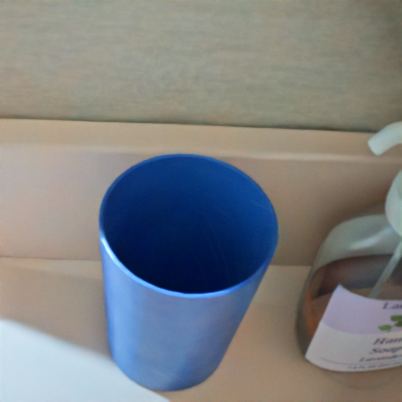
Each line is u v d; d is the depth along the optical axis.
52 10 0.383
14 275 0.480
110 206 0.396
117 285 0.378
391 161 0.420
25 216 0.458
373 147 0.336
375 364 0.430
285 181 0.432
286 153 0.419
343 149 0.422
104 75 0.411
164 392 0.438
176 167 0.408
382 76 0.406
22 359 0.448
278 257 0.481
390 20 0.380
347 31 0.386
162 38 0.393
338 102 0.420
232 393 0.438
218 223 0.425
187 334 0.383
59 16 0.385
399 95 0.414
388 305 0.387
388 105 0.420
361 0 0.372
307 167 0.424
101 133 0.424
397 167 0.422
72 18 0.386
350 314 0.396
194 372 0.421
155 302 0.365
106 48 0.399
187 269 0.457
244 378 0.443
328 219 0.454
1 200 0.449
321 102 0.420
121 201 0.405
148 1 0.378
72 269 0.483
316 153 0.420
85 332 0.459
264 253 0.391
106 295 0.405
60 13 0.384
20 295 0.472
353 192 0.437
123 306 0.387
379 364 0.431
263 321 0.465
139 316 0.382
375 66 0.401
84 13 0.384
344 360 0.426
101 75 0.411
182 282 0.465
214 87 0.415
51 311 0.466
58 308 0.468
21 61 0.406
